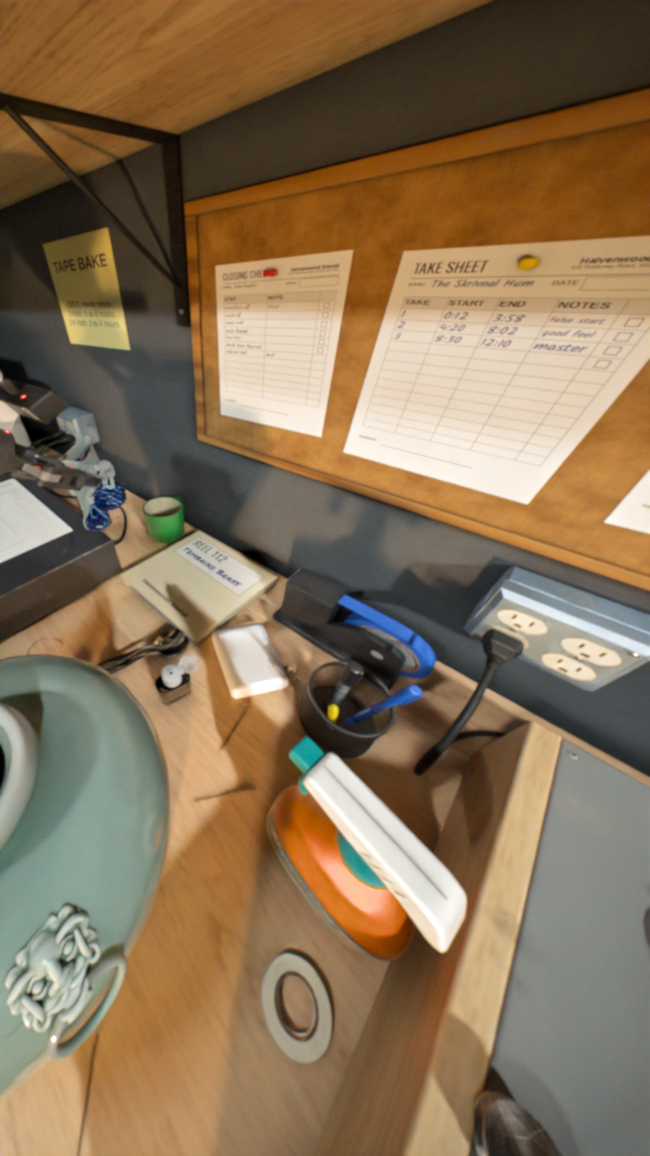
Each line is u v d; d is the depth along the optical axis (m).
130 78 0.274
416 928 0.269
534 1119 0.159
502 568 0.386
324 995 0.265
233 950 0.289
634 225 0.215
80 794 0.177
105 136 0.379
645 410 0.249
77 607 0.604
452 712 0.434
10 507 0.707
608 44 0.198
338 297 0.348
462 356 0.304
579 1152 0.162
